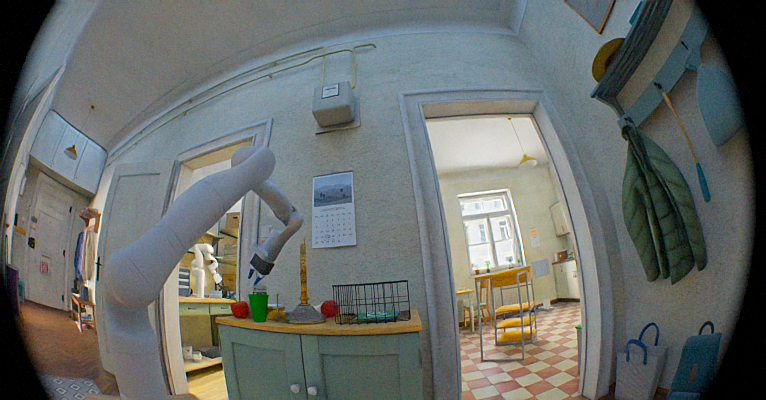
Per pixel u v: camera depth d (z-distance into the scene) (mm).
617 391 491
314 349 636
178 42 1362
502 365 1751
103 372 581
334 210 1236
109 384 509
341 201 1248
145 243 219
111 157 2226
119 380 109
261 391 600
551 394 932
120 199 1258
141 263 203
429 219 1142
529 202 4581
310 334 662
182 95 1981
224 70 1889
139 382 132
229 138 1556
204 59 1691
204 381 1412
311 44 1811
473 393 1358
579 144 1163
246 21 1461
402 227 1165
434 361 902
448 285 1022
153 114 2056
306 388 594
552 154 1279
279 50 1833
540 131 1364
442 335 950
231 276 2682
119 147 2119
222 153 1622
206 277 2449
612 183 955
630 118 631
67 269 1276
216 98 1832
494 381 1465
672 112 363
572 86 1144
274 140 1480
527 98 1307
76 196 1710
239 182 444
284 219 798
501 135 3562
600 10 551
